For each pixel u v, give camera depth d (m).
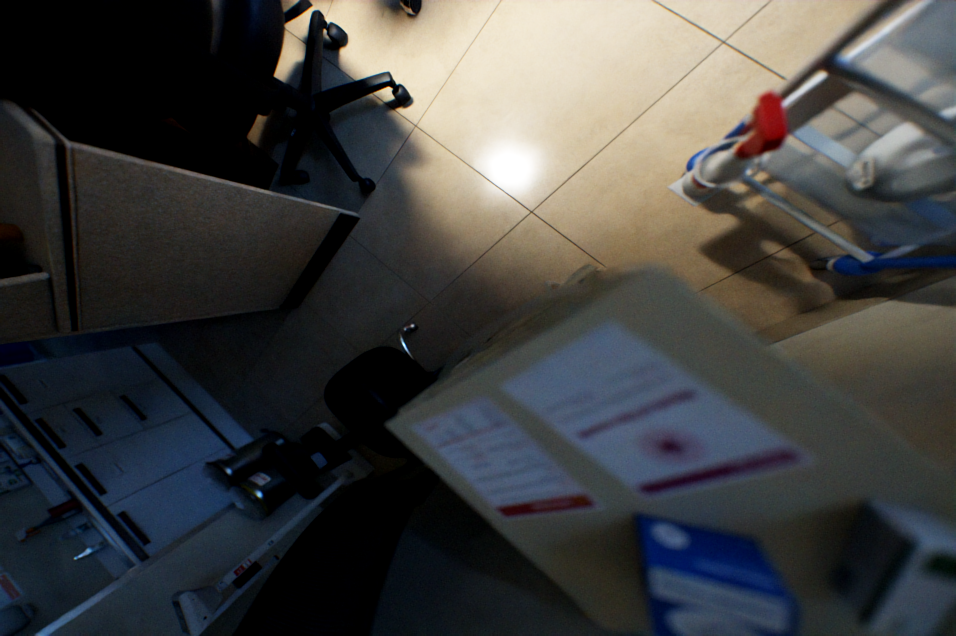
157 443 1.965
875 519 0.195
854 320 0.591
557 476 0.304
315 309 1.470
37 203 0.556
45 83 0.477
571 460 0.291
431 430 0.360
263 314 1.676
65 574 1.667
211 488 1.948
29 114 0.494
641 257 0.813
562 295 0.340
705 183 0.461
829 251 0.659
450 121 0.899
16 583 1.564
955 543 0.168
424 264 1.113
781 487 0.221
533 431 0.299
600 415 0.261
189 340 2.201
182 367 2.435
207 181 0.695
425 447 0.379
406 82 0.913
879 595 0.190
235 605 1.348
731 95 0.640
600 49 0.702
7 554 1.612
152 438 1.970
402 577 0.739
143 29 0.477
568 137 0.788
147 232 0.717
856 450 0.194
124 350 2.279
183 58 0.530
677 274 0.792
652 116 0.704
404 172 1.019
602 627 0.372
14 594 1.537
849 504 0.207
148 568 1.406
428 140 0.946
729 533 0.248
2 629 1.412
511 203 0.907
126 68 0.516
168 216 0.713
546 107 0.785
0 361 3.810
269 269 1.123
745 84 0.626
